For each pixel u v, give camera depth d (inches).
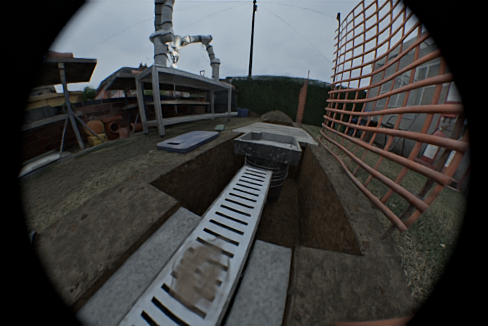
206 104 82.08
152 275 4.68
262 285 5.21
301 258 6.16
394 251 4.49
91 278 2.39
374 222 7.74
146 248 6.18
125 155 19.57
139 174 13.67
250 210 10.27
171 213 9.71
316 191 19.81
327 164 20.78
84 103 22.58
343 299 3.21
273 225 24.74
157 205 9.38
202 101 78.34
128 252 5.23
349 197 11.69
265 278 5.61
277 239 21.42
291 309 3.44
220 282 6.74
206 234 7.73
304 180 30.34
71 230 3.87
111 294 2.57
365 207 9.83
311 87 105.19
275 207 29.99
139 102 30.98
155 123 31.44
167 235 7.64
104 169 13.57
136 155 19.81
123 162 16.54
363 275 4.01
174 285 4.21
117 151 21.06
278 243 20.58
